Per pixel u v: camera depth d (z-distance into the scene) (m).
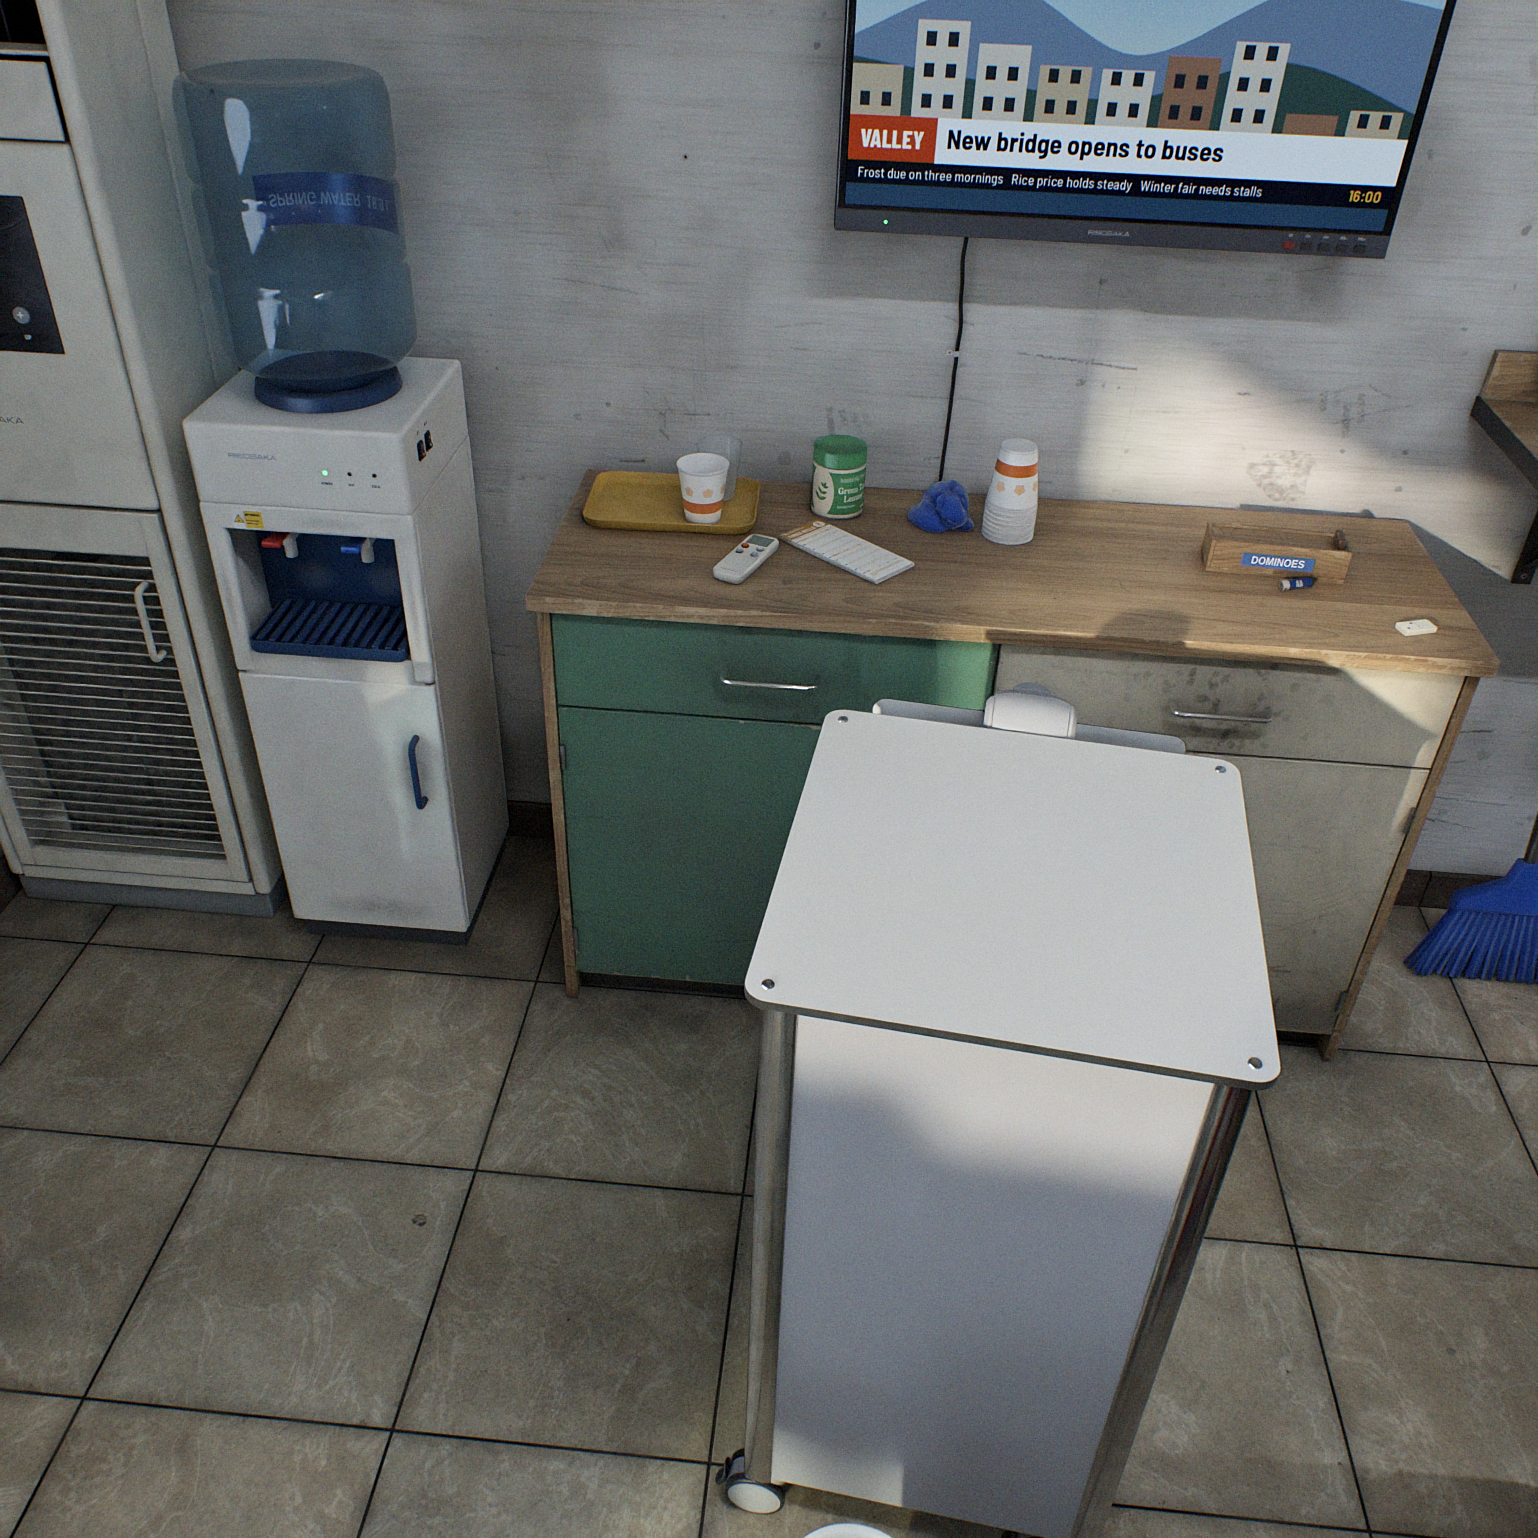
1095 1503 1.482
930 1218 1.276
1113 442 2.144
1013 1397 1.412
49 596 2.248
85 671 2.329
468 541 2.224
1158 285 2.003
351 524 1.952
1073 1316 1.316
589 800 2.096
